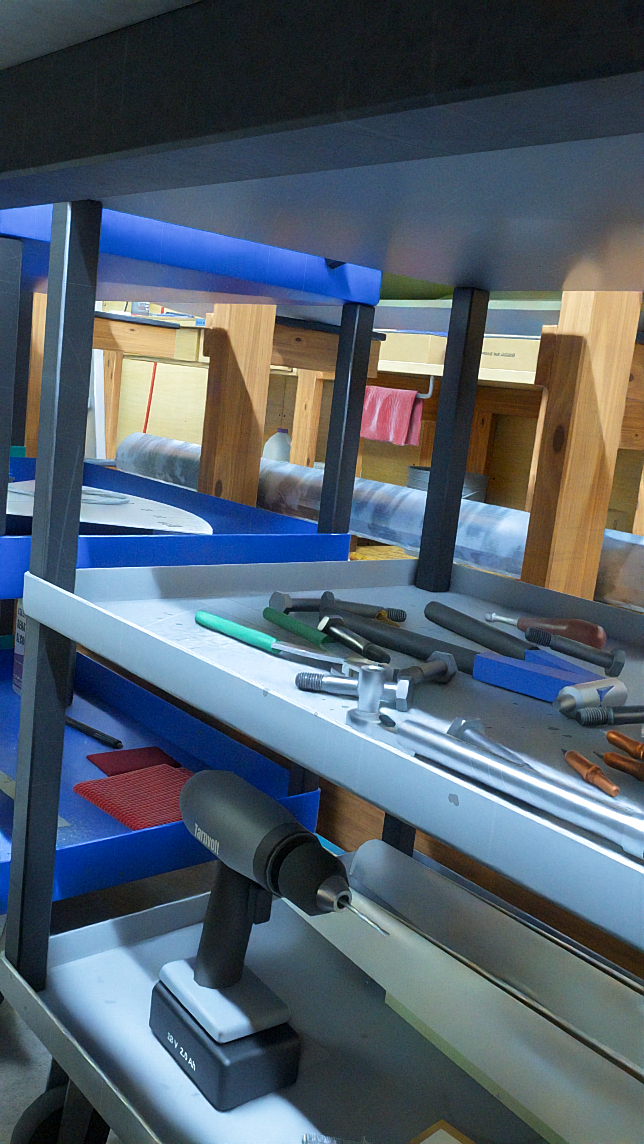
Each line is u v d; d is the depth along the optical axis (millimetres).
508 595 1045
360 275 1132
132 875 1099
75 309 764
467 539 1272
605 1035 839
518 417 3592
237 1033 758
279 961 959
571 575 1086
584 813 490
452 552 1094
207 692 618
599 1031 844
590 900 415
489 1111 787
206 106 244
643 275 819
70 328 765
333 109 212
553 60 171
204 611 826
